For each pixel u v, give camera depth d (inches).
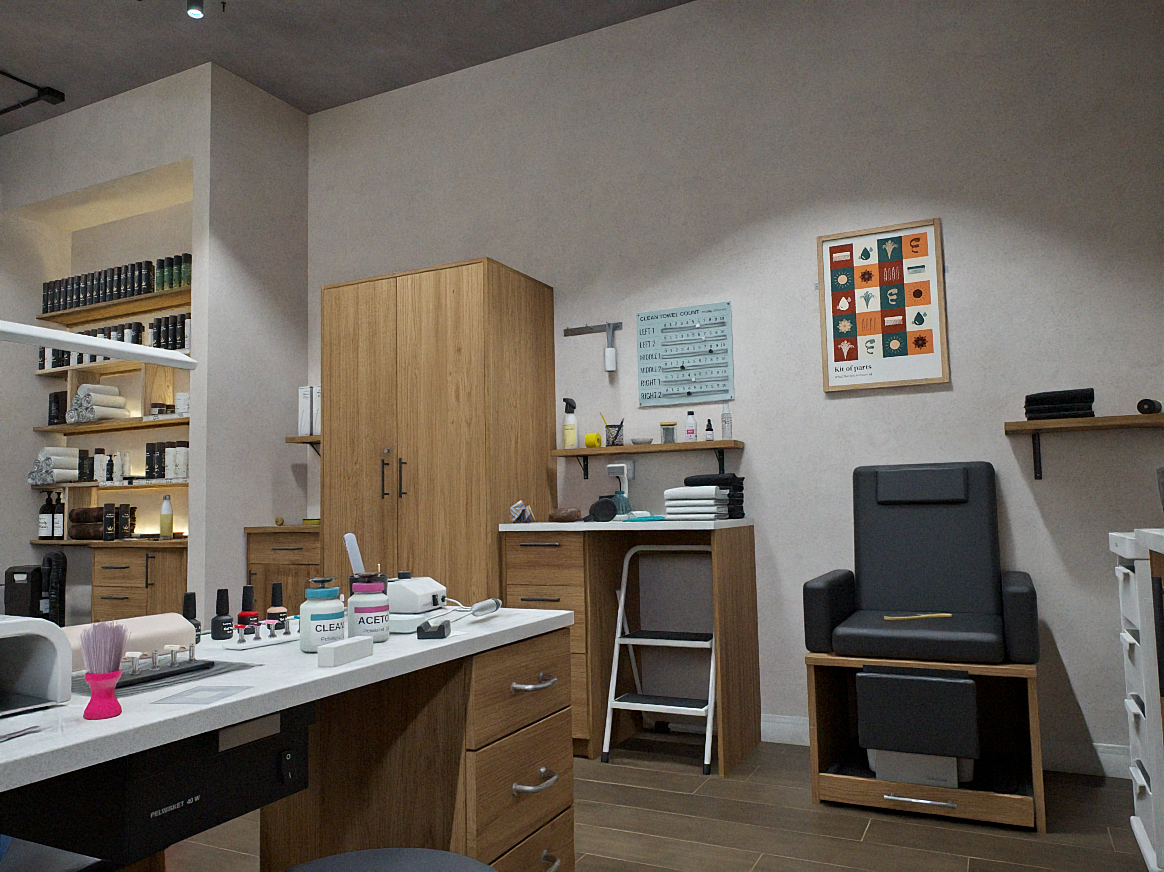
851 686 128.60
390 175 177.17
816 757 107.13
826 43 138.29
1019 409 122.63
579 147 157.54
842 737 122.84
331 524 148.87
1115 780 113.03
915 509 124.01
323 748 57.48
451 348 139.78
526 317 148.41
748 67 143.93
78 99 179.28
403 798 54.33
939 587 120.35
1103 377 118.25
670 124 149.68
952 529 121.23
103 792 35.51
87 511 186.16
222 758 39.33
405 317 144.39
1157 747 75.98
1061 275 121.30
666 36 151.05
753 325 140.83
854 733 128.00
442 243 170.15
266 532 162.56
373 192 178.94
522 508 135.23
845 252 134.44
